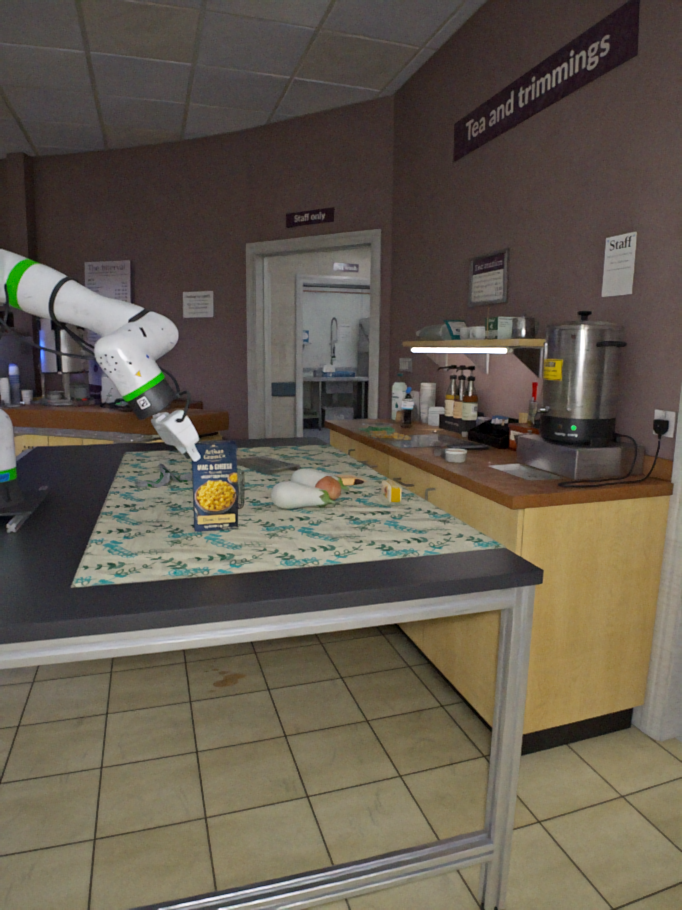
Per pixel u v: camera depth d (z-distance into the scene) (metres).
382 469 2.710
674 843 1.527
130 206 4.911
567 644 1.847
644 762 1.856
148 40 3.099
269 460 2.198
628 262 2.010
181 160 4.704
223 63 3.377
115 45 3.143
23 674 2.344
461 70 2.990
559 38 2.264
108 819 1.611
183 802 1.685
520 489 1.760
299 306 6.502
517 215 2.614
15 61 3.281
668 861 1.469
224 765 1.848
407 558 1.233
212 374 4.921
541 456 2.059
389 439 2.719
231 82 3.632
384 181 3.935
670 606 1.893
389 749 1.936
